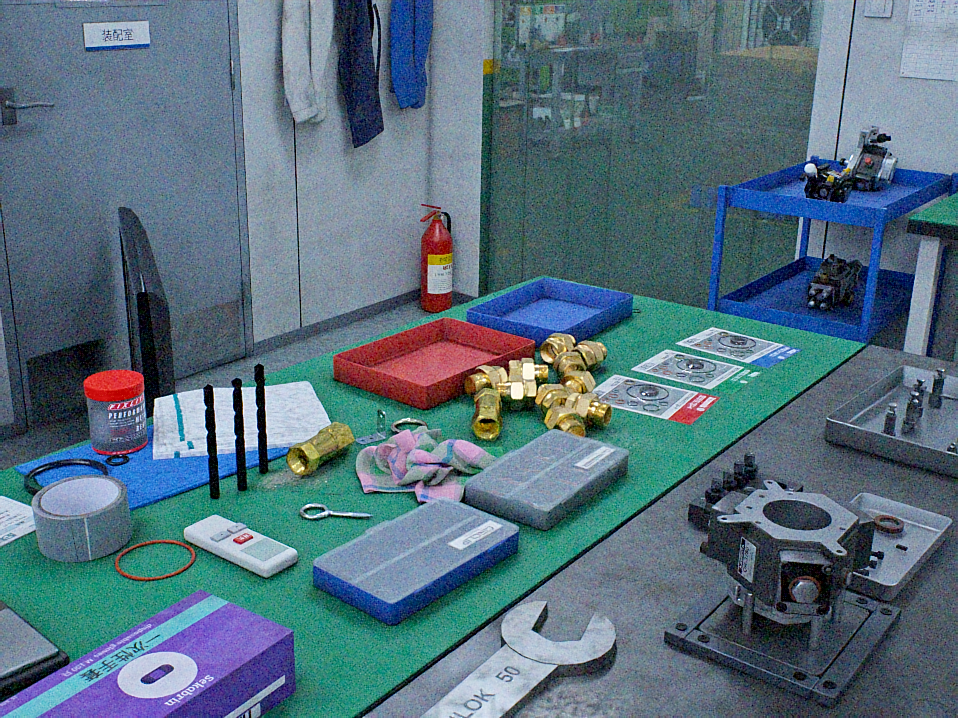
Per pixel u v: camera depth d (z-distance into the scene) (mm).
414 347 1946
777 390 1799
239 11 3914
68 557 1251
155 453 1501
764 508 1133
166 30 3693
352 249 4645
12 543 1290
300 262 4420
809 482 1484
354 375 1767
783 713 1027
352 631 1137
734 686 1064
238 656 983
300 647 1109
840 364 1935
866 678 1080
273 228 4265
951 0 3498
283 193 4267
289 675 1030
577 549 1304
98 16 3484
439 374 1831
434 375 1826
